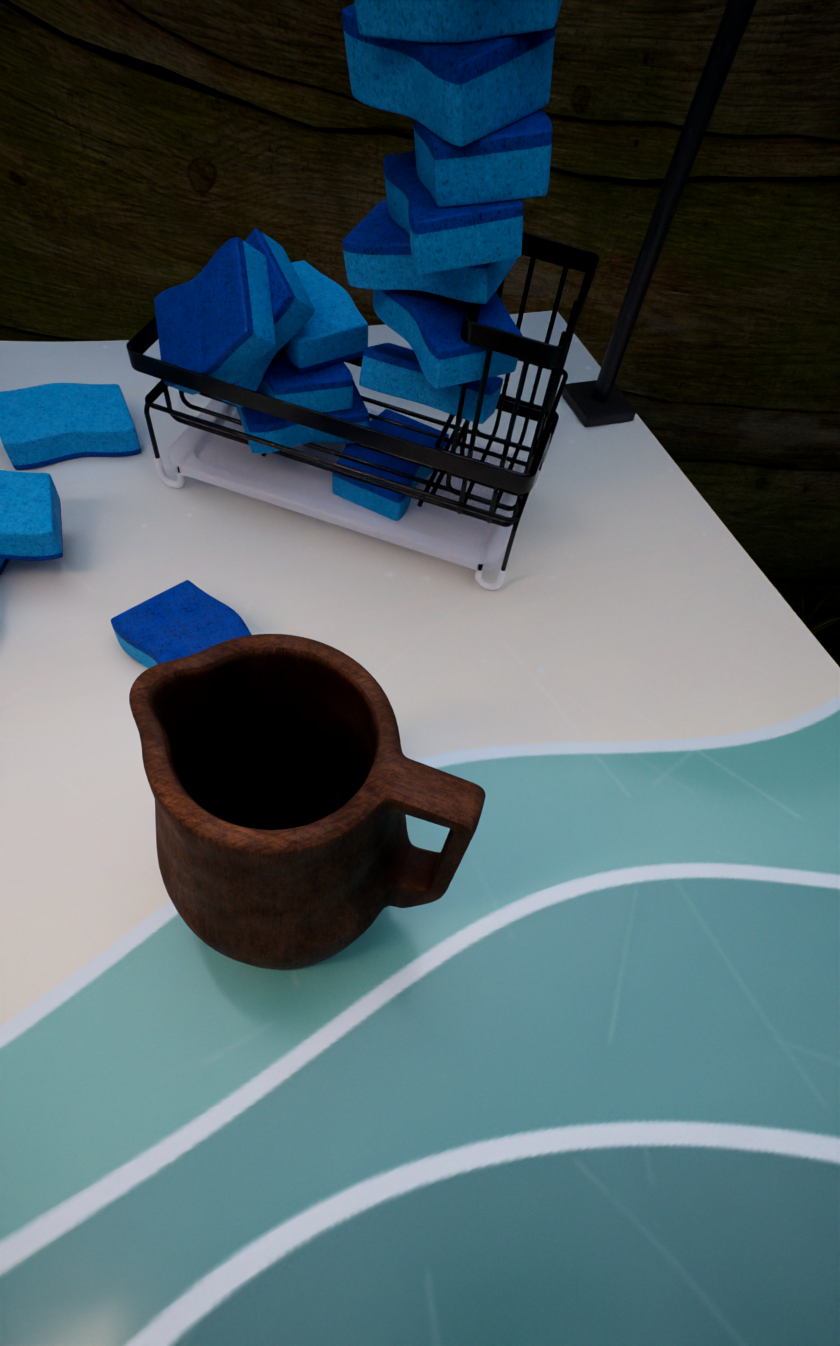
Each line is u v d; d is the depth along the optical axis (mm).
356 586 597
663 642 606
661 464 743
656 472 735
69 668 518
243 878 303
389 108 426
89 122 1025
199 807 286
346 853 312
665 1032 432
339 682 342
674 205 628
